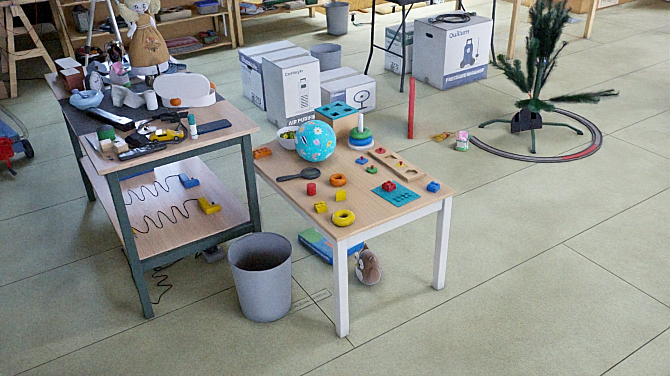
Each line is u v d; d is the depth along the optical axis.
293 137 2.531
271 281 2.201
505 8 6.517
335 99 3.913
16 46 5.846
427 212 2.203
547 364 2.090
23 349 2.238
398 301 2.403
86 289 2.535
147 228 2.440
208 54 5.401
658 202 2.986
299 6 5.864
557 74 4.647
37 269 2.669
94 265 2.681
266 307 2.272
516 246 2.702
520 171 3.310
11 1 4.211
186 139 2.132
